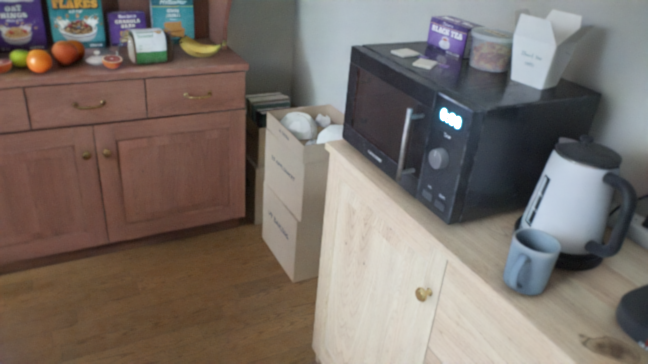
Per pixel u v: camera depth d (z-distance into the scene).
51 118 1.930
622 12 1.169
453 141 1.067
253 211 2.618
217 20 2.319
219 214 2.455
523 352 0.947
